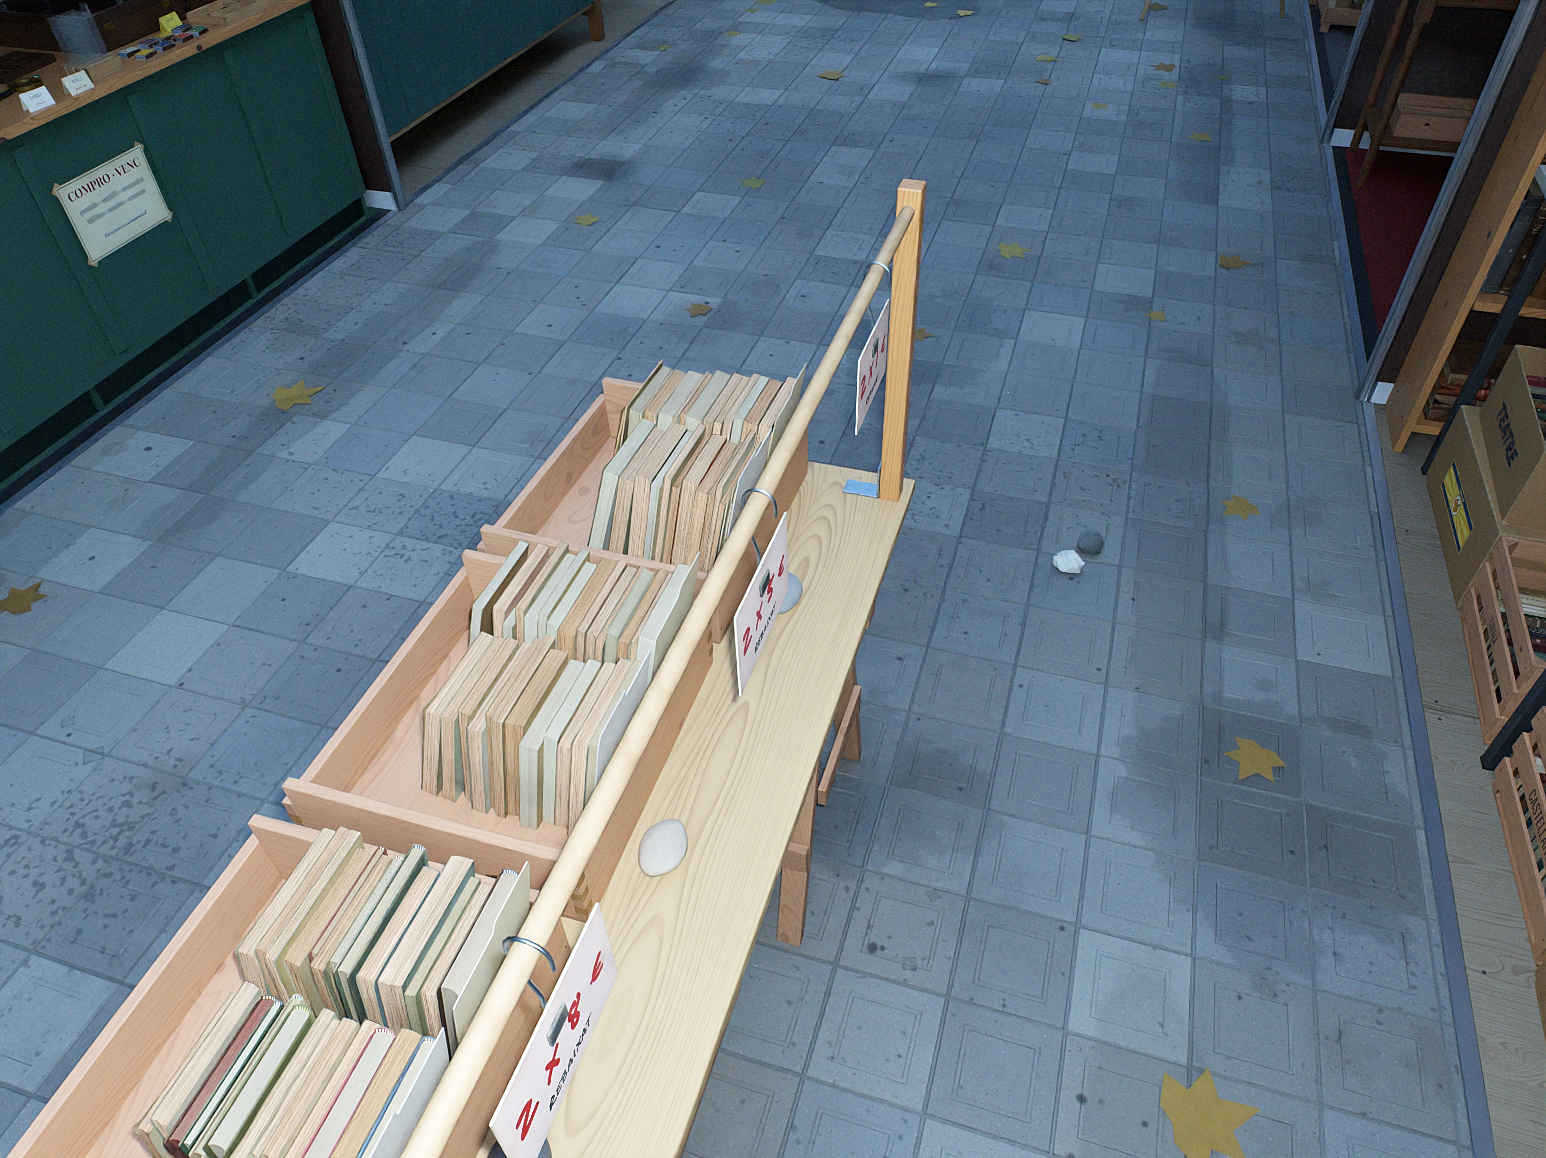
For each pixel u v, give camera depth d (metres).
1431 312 2.814
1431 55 4.138
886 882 1.971
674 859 1.159
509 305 3.596
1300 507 2.737
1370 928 1.886
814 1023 1.781
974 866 1.997
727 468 1.393
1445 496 2.633
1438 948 1.856
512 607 1.242
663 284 3.681
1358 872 1.968
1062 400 3.113
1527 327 2.809
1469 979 1.814
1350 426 2.992
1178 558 2.605
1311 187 4.155
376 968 0.918
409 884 0.968
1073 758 2.170
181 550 2.699
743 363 3.303
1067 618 2.462
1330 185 4.162
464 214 4.124
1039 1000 1.805
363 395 3.205
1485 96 2.503
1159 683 2.312
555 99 5.036
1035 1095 1.690
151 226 3.184
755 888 1.166
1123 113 4.764
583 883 1.092
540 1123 0.694
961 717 2.254
